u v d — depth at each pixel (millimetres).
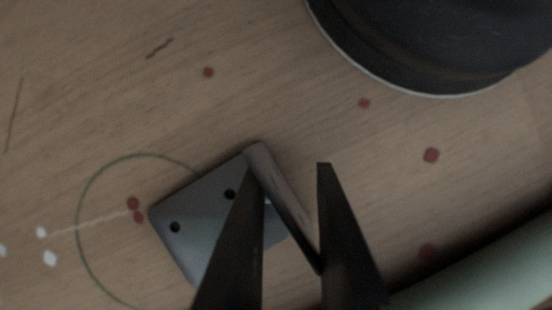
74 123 154
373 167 152
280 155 152
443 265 154
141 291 159
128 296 159
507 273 125
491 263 131
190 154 153
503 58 109
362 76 149
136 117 153
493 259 132
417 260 154
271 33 149
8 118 155
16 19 151
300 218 118
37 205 157
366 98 150
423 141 150
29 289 161
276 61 150
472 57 109
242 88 151
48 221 158
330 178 98
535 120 148
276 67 150
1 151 156
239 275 57
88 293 160
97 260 158
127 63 151
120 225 157
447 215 153
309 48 149
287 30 148
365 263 54
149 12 149
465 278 131
